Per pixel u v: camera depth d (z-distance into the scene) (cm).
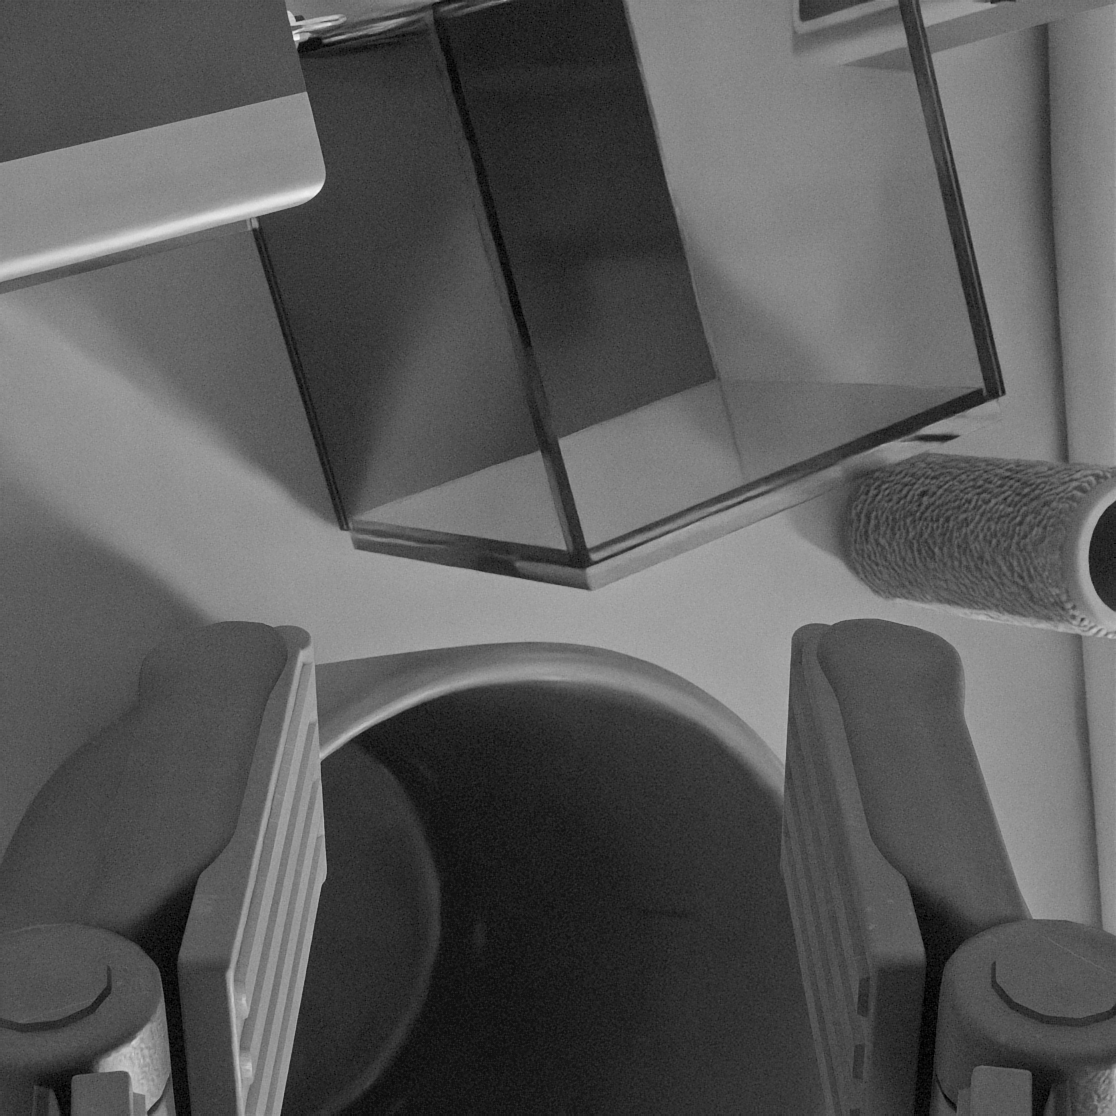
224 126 24.7
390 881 39.5
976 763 18.2
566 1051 37.3
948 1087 15.7
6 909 35.2
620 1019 36.5
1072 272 45.5
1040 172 46.1
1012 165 45.8
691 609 42.9
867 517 43.6
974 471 42.0
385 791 39.3
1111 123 44.7
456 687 29.8
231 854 17.0
